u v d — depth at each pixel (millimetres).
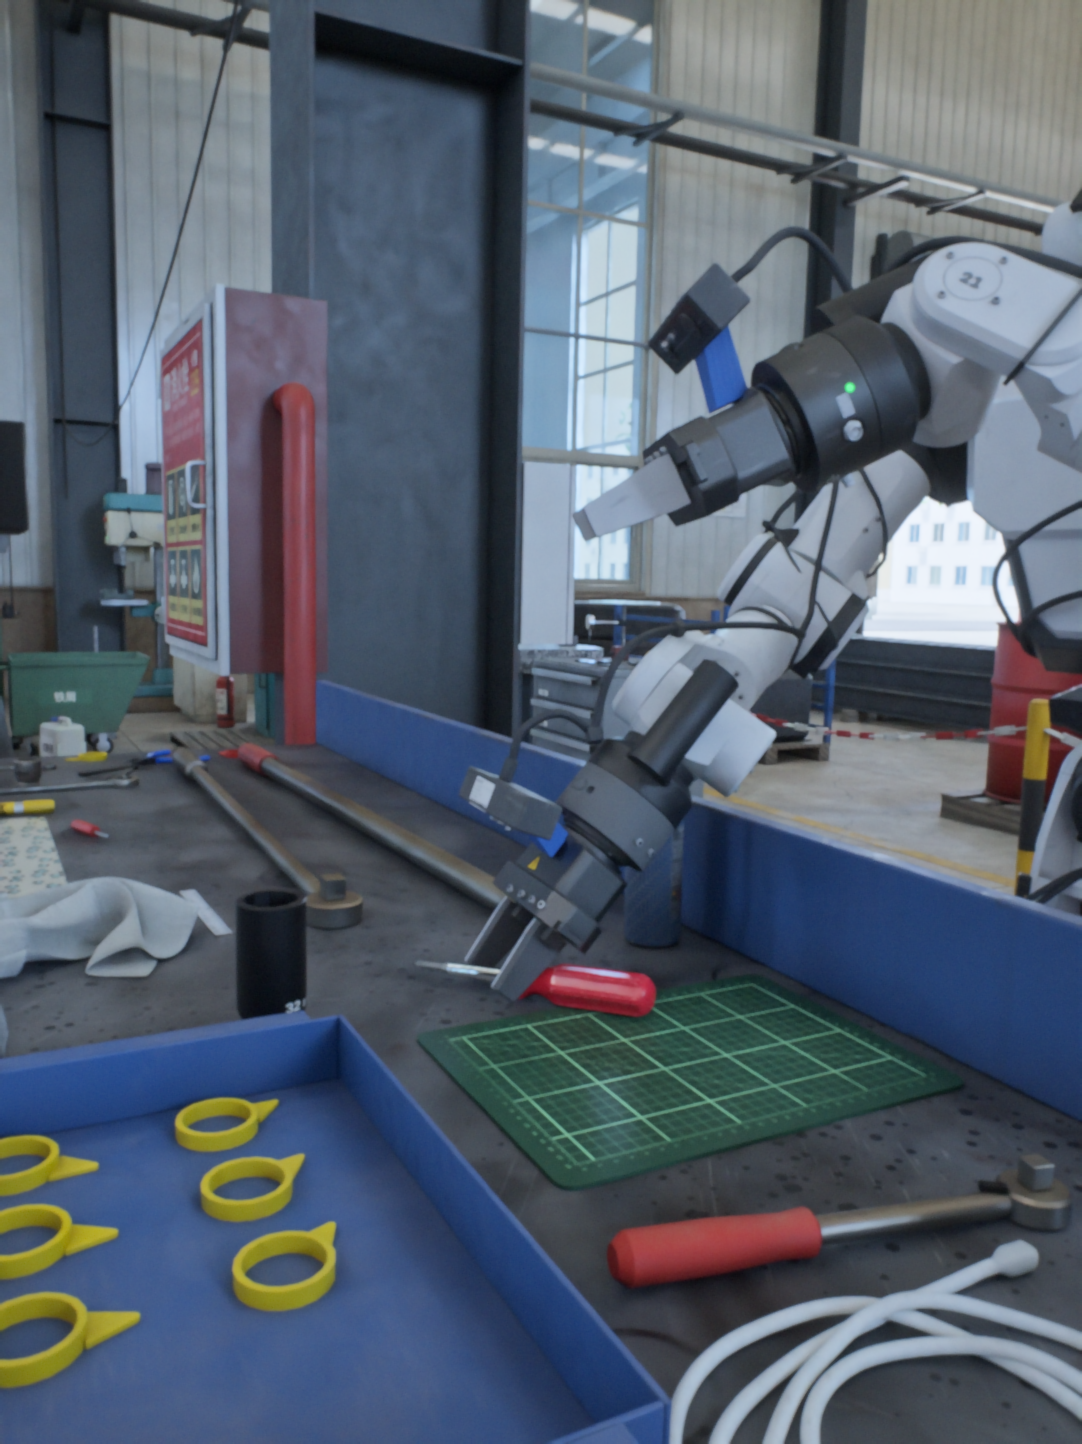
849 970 843
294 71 2544
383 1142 622
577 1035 778
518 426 2794
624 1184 592
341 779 1741
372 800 1584
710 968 926
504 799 809
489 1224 498
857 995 836
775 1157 623
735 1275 516
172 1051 649
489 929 878
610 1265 505
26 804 1436
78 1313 460
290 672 2331
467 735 1467
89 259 9337
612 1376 405
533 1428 415
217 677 8562
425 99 2747
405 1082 705
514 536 2834
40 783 1653
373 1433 411
